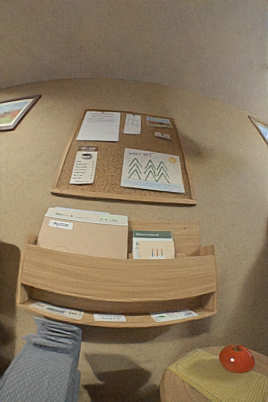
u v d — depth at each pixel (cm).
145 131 74.9
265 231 51.3
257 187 65.1
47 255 33.8
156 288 32.0
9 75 97.6
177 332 31.0
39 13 52.1
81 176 57.5
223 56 77.7
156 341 29.4
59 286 30.1
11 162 59.4
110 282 32.2
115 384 19.2
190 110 95.9
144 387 18.6
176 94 108.5
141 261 35.7
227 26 53.3
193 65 93.8
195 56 85.7
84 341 28.1
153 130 76.0
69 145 64.8
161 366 23.5
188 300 36.6
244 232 51.0
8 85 108.0
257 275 40.3
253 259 44.3
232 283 39.7
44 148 65.0
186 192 58.0
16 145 65.1
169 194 56.9
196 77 103.9
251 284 38.5
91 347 27.1
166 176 61.1
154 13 58.5
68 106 84.9
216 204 57.3
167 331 31.4
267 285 37.1
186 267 35.1
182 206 55.6
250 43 57.6
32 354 12.7
